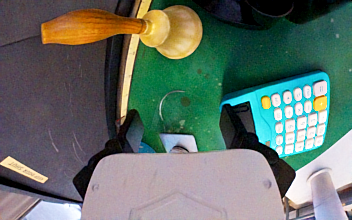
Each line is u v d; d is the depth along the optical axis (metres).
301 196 0.281
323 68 0.067
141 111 0.272
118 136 0.087
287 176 0.053
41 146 0.112
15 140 0.061
